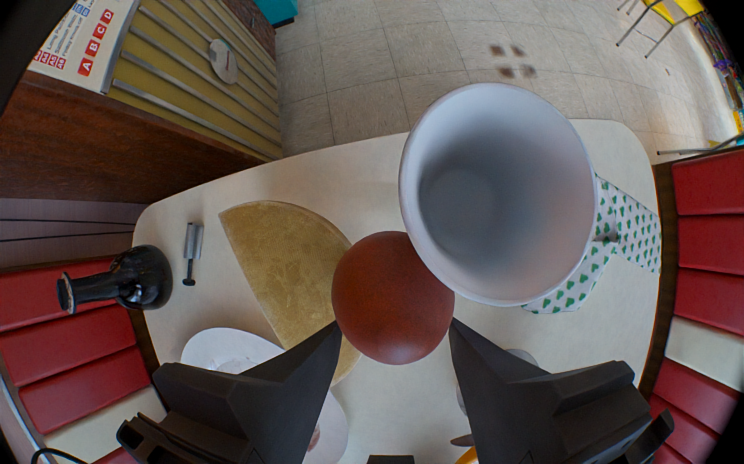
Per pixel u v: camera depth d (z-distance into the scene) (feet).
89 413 1.028
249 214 0.490
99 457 0.832
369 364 0.752
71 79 0.484
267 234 0.490
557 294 0.641
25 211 0.926
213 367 0.826
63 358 0.999
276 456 0.186
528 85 2.735
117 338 1.688
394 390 0.742
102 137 0.958
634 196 0.571
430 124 0.252
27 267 0.858
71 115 0.620
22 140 0.432
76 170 1.106
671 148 2.126
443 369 0.715
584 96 2.556
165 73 1.138
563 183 0.260
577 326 0.633
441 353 0.715
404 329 0.266
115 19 0.612
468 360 0.278
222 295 0.828
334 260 0.492
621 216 0.583
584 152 0.213
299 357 0.269
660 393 0.895
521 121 0.263
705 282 0.623
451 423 0.714
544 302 0.649
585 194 0.225
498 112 0.265
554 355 0.650
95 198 1.782
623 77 2.304
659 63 1.894
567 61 2.558
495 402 0.199
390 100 3.069
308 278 0.490
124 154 1.281
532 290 0.237
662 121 2.135
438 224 0.470
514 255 0.328
